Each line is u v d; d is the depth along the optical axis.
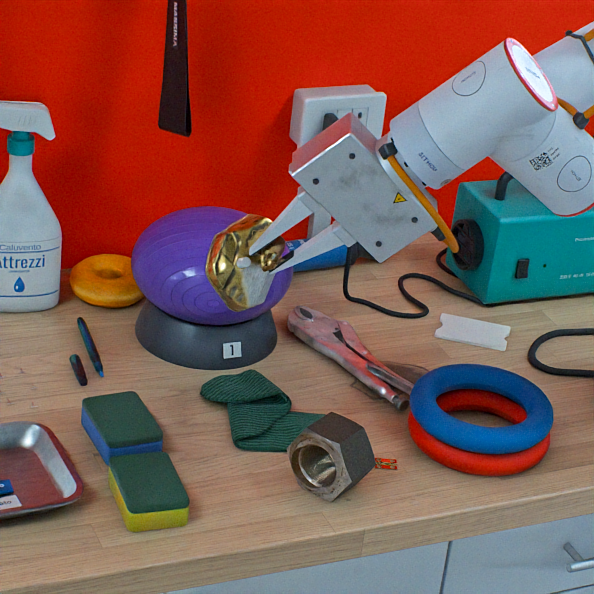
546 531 1.911
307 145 1.581
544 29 2.297
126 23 2.050
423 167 1.531
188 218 1.985
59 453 1.764
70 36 2.029
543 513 1.835
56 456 1.766
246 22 2.114
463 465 1.831
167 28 2.028
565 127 1.540
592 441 1.928
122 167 2.147
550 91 1.527
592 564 1.906
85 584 1.628
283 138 2.220
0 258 2.014
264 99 2.180
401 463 1.851
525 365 2.067
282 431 1.876
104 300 2.072
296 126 2.196
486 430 1.817
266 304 1.962
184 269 1.929
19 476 1.756
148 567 1.649
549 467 1.872
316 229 2.293
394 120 1.552
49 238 2.020
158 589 1.668
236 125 2.183
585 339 2.141
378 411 1.941
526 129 1.511
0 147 2.066
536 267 2.180
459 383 1.927
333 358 2.023
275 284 1.960
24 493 1.730
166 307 1.954
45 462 1.780
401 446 1.881
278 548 1.704
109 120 2.107
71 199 2.141
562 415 1.972
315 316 2.090
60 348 1.995
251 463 1.823
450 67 2.268
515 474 1.853
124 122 2.116
